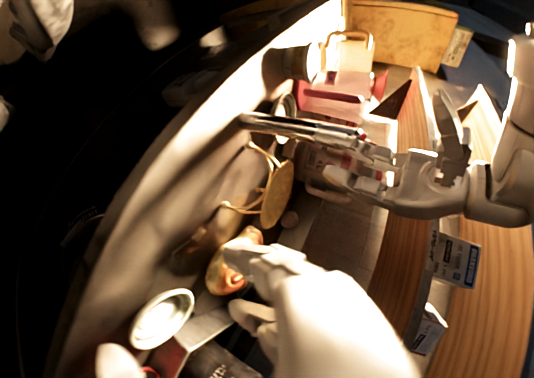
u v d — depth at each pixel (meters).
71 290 0.089
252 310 0.115
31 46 0.142
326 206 0.650
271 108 0.272
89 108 0.519
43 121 0.358
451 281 0.211
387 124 0.751
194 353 0.196
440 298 0.354
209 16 0.829
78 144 0.523
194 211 0.189
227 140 0.203
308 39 0.313
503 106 0.306
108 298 0.106
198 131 0.159
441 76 0.816
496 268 0.208
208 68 0.712
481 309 0.201
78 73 0.420
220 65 0.669
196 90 0.585
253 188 0.306
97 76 0.495
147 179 0.126
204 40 0.679
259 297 0.524
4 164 0.260
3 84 0.189
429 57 0.755
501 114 0.302
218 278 0.224
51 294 0.450
